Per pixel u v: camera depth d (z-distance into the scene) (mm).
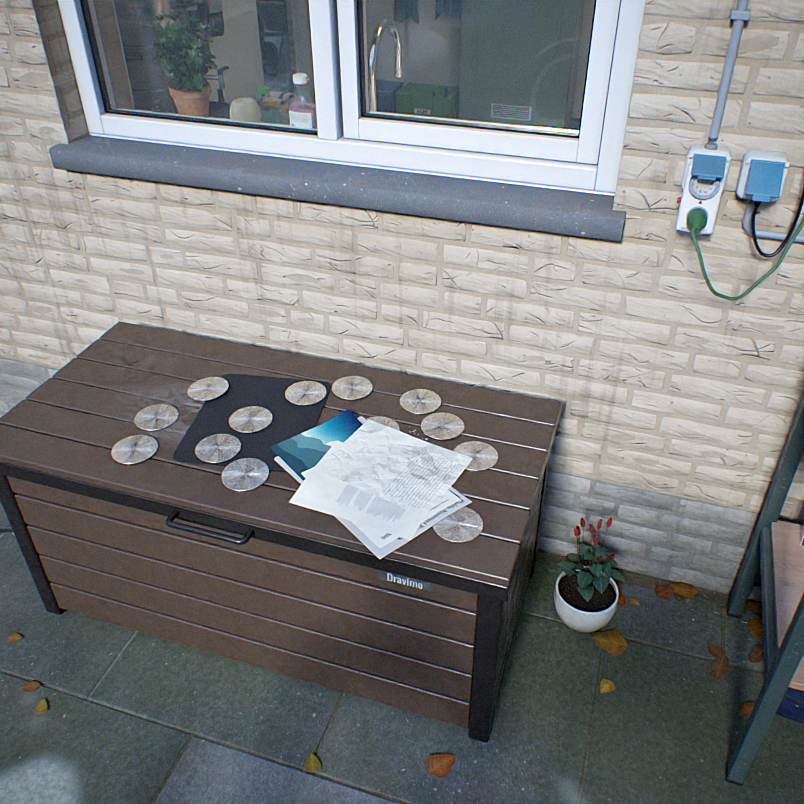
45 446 1806
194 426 1859
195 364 2079
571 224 1712
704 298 1755
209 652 2067
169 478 1717
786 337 1746
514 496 1670
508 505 1654
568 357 1950
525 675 2011
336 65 1827
